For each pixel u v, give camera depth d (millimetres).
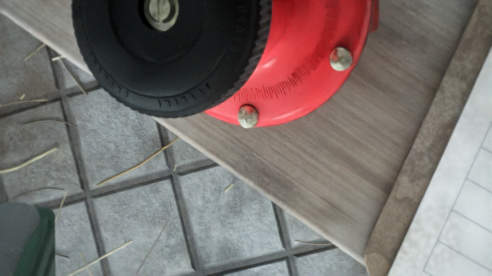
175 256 1407
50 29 474
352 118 442
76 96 1420
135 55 328
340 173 446
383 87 438
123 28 328
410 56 433
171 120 463
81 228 1438
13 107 1446
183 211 1397
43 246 180
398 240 439
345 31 390
